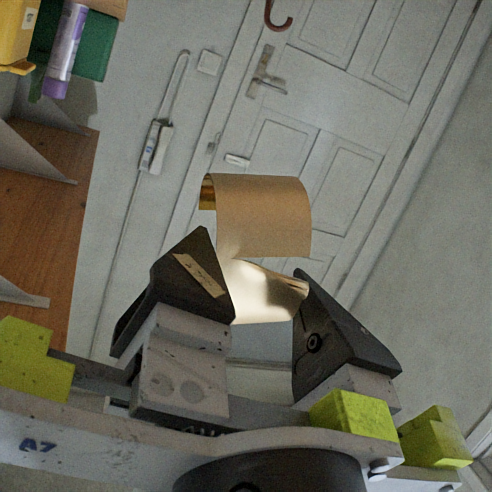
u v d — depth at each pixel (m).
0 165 0.872
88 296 1.912
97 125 1.570
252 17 1.529
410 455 0.139
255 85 1.672
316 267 2.235
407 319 2.031
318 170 1.953
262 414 0.110
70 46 0.863
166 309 0.108
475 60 1.908
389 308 2.163
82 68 0.977
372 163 2.027
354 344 0.141
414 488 0.130
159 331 0.104
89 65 0.979
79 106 1.515
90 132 1.409
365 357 0.138
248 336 2.384
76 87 1.479
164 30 1.475
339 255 2.236
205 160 1.757
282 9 1.557
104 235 1.795
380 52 1.768
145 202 1.781
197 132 1.703
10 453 0.085
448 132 2.022
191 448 0.091
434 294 1.911
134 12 1.414
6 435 0.079
